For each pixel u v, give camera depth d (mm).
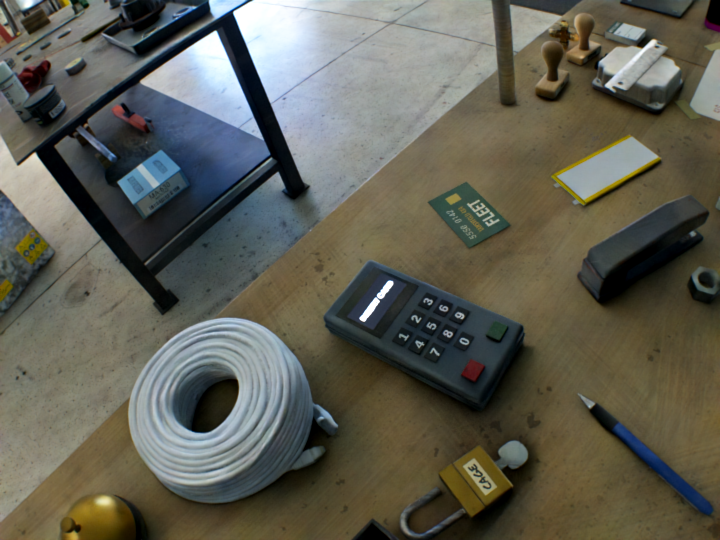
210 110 2788
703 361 378
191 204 1915
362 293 477
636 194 512
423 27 2858
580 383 401
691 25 710
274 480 395
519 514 346
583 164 553
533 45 748
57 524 415
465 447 392
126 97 2786
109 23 1749
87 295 2045
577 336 429
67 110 1286
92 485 437
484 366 399
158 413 413
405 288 469
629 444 349
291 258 569
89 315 1963
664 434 351
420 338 432
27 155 1184
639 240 419
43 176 2895
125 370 1734
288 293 538
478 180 580
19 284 2169
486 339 417
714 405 352
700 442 338
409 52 2686
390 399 436
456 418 410
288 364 422
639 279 447
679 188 502
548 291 465
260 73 2934
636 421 366
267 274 562
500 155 598
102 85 1323
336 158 2210
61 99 1270
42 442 1601
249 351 433
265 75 2899
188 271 1980
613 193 521
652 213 430
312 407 432
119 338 1840
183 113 2426
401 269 524
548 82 647
